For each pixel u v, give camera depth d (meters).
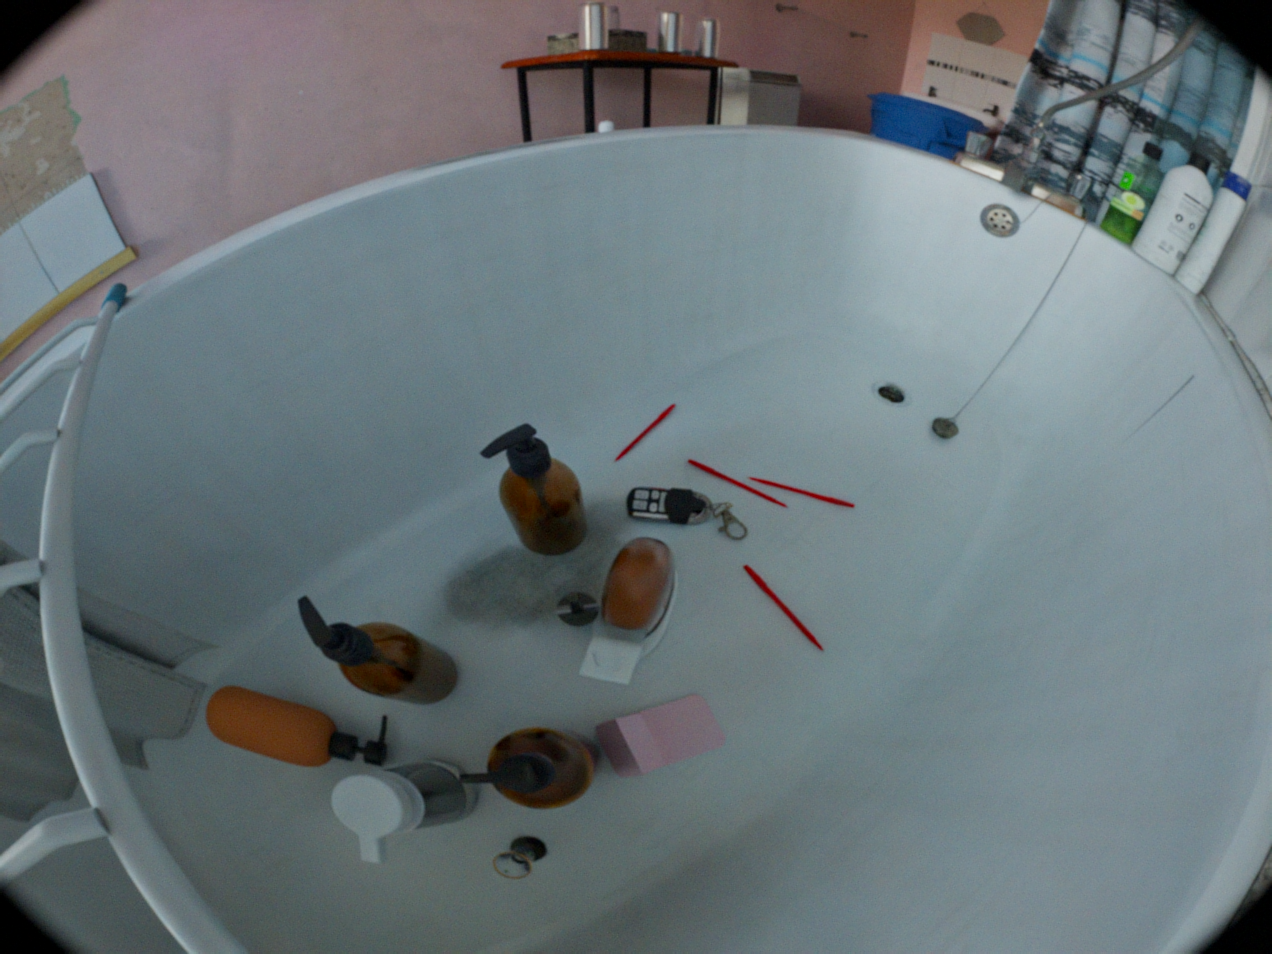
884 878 0.154
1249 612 0.083
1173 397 0.264
